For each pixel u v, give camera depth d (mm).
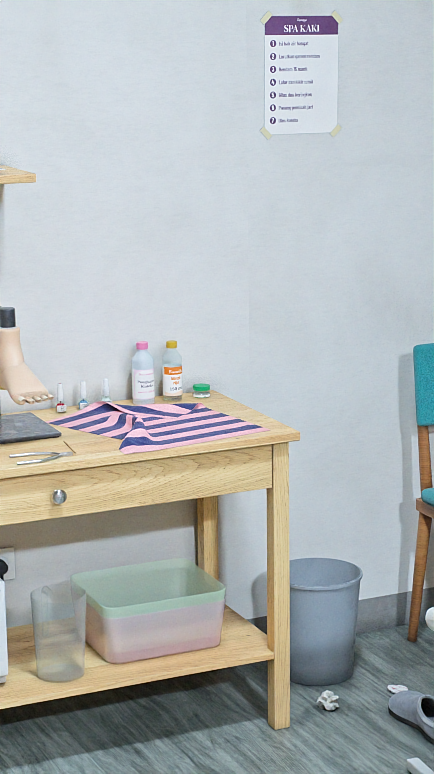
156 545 4502
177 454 3908
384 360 4678
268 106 4383
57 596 4412
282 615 4133
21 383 3920
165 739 4147
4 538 4320
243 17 4308
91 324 4302
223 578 4605
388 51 4496
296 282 4519
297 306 4534
